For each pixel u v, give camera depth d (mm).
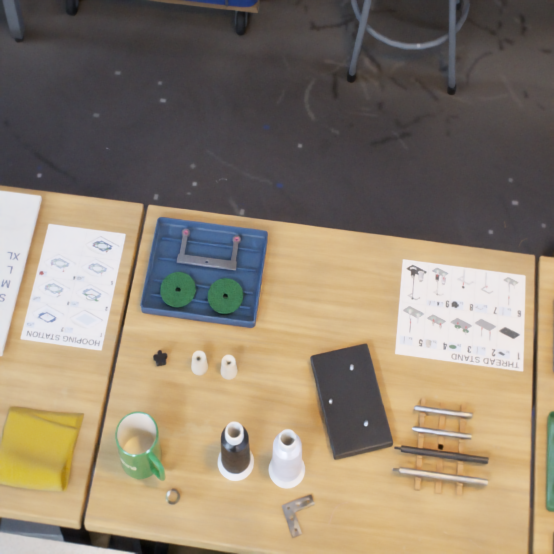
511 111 3902
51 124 3878
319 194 3748
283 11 4103
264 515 2296
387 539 2273
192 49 4024
